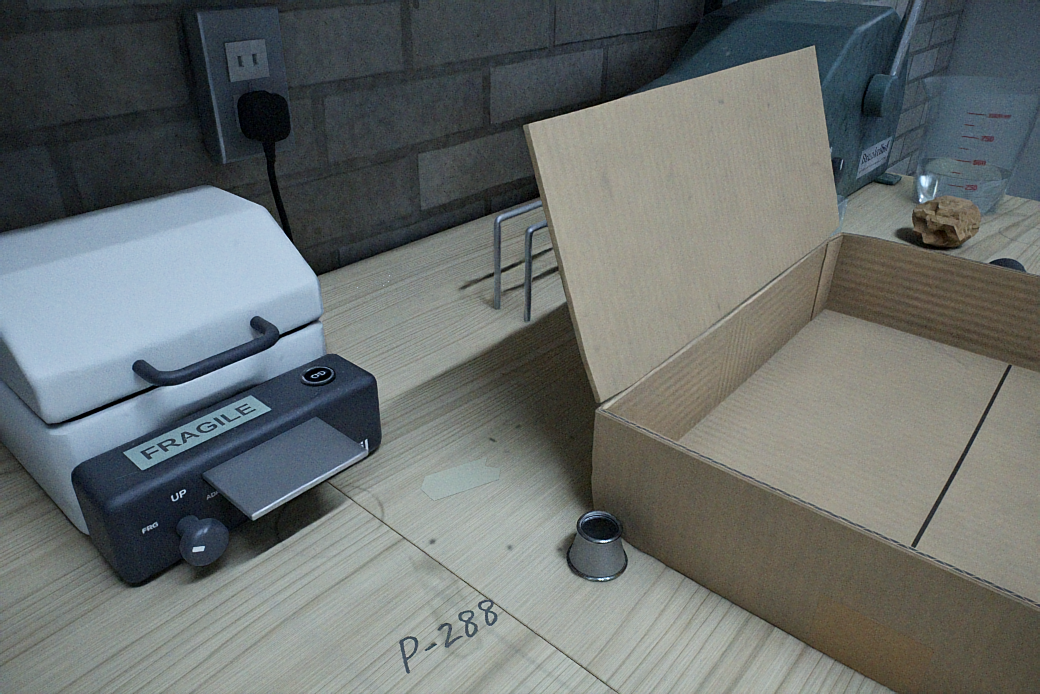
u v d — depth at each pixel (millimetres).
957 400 559
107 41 555
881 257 641
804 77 601
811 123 610
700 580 405
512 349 627
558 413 547
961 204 807
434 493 469
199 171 640
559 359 614
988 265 591
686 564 407
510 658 365
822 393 566
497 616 387
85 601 393
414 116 793
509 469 490
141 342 406
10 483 473
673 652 369
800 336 643
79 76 549
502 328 659
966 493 468
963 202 810
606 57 1002
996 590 303
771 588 375
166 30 583
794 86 587
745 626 383
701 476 378
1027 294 580
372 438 489
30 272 400
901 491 469
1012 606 301
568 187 390
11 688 348
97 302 407
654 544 418
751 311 538
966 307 612
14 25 510
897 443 513
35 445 420
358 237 791
